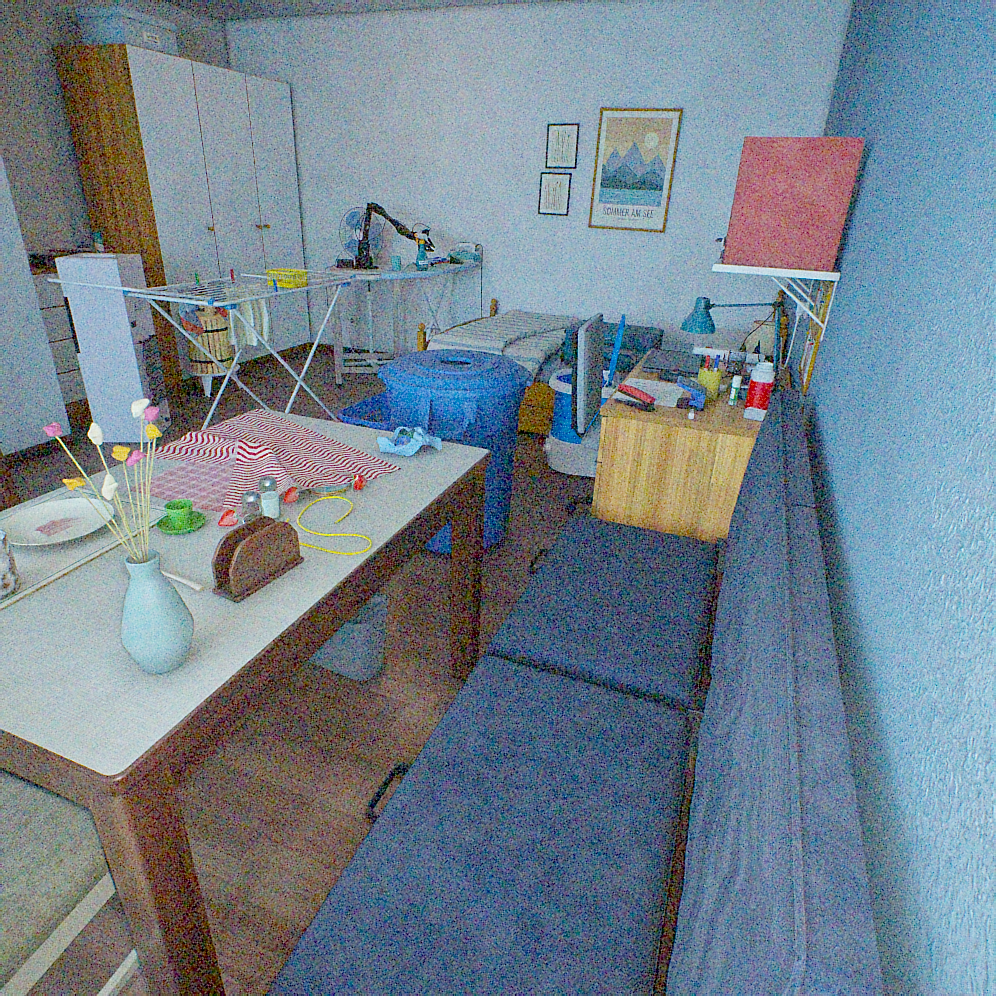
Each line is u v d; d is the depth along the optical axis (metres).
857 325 1.296
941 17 1.084
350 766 1.665
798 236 1.736
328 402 4.435
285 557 1.127
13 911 0.860
